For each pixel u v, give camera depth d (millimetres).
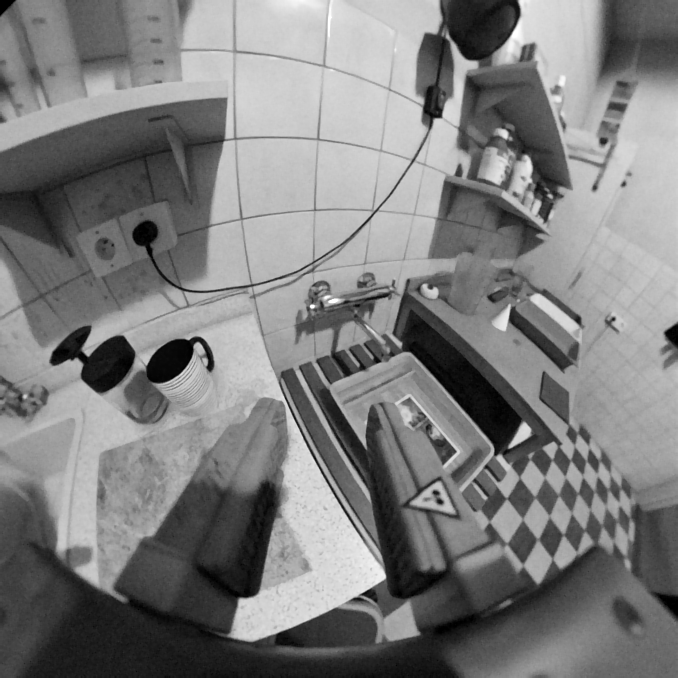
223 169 222
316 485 216
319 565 145
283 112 192
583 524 536
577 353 479
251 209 300
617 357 783
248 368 331
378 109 240
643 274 484
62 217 95
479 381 1266
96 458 150
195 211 244
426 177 411
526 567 474
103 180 113
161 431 221
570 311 827
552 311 782
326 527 179
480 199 423
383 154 326
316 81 165
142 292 267
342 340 717
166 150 148
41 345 142
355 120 247
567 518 605
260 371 330
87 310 199
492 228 719
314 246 428
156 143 119
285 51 109
